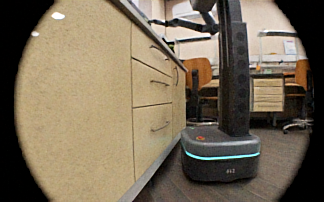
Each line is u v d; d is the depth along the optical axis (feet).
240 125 2.517
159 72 2.425
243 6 7.363
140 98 1.763
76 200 0.837
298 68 4.288
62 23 0.753
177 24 3.470
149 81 2.024
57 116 0.762
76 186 0.855
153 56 2.165
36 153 0.624
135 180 1.638
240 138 2.382
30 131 0.603
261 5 6.964
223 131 2.876
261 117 7.136
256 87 5.770
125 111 1.450
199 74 5.020
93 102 1.040
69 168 0.820
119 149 1.348
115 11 1.247
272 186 1.987
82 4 0.878
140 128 1.764
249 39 7.426
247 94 2.490
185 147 2.537
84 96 0.958
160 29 8.285
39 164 0.631
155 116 2.250
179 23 3.440
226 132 2.758
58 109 0.769
